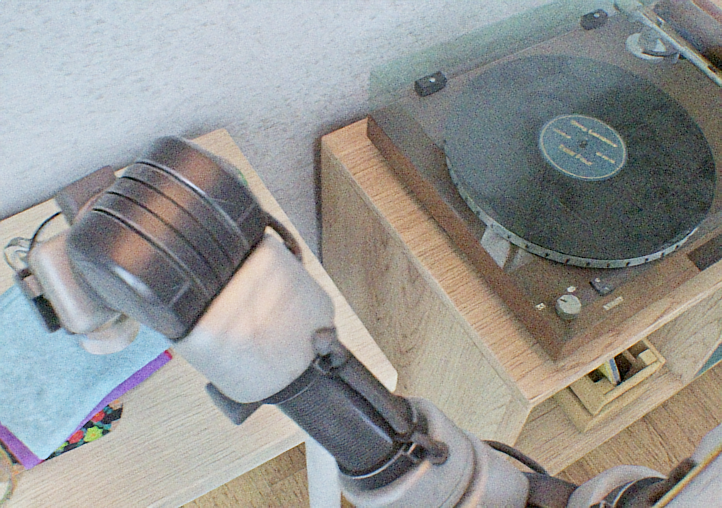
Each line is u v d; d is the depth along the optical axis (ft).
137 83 2.621
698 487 0.389
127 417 2.230
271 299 1.214
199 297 1.153
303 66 2.983
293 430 2.221
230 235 1.161
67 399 2.191
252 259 1.226
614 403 3.995
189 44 2.620
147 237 1.101
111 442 2.185
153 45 2.542
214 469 2.149
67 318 1.377
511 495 1.481
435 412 1.450
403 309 3.227
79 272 1.332
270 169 3.322
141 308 1.128
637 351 4.028
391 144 2.951
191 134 2.931
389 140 2.953
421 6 3.079
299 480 4.480
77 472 2.130
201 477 2.134
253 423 2.230
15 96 2.390
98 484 2.113
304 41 2.891
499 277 2.648
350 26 2.958
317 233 3.858
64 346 2.293
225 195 1.149
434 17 3.166
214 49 2.694
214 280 1.167
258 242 1.281
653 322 2.744
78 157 2.713
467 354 2.850
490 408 2.870
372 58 3.154
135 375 2.277
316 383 1.289
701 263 2.608
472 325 2.730
